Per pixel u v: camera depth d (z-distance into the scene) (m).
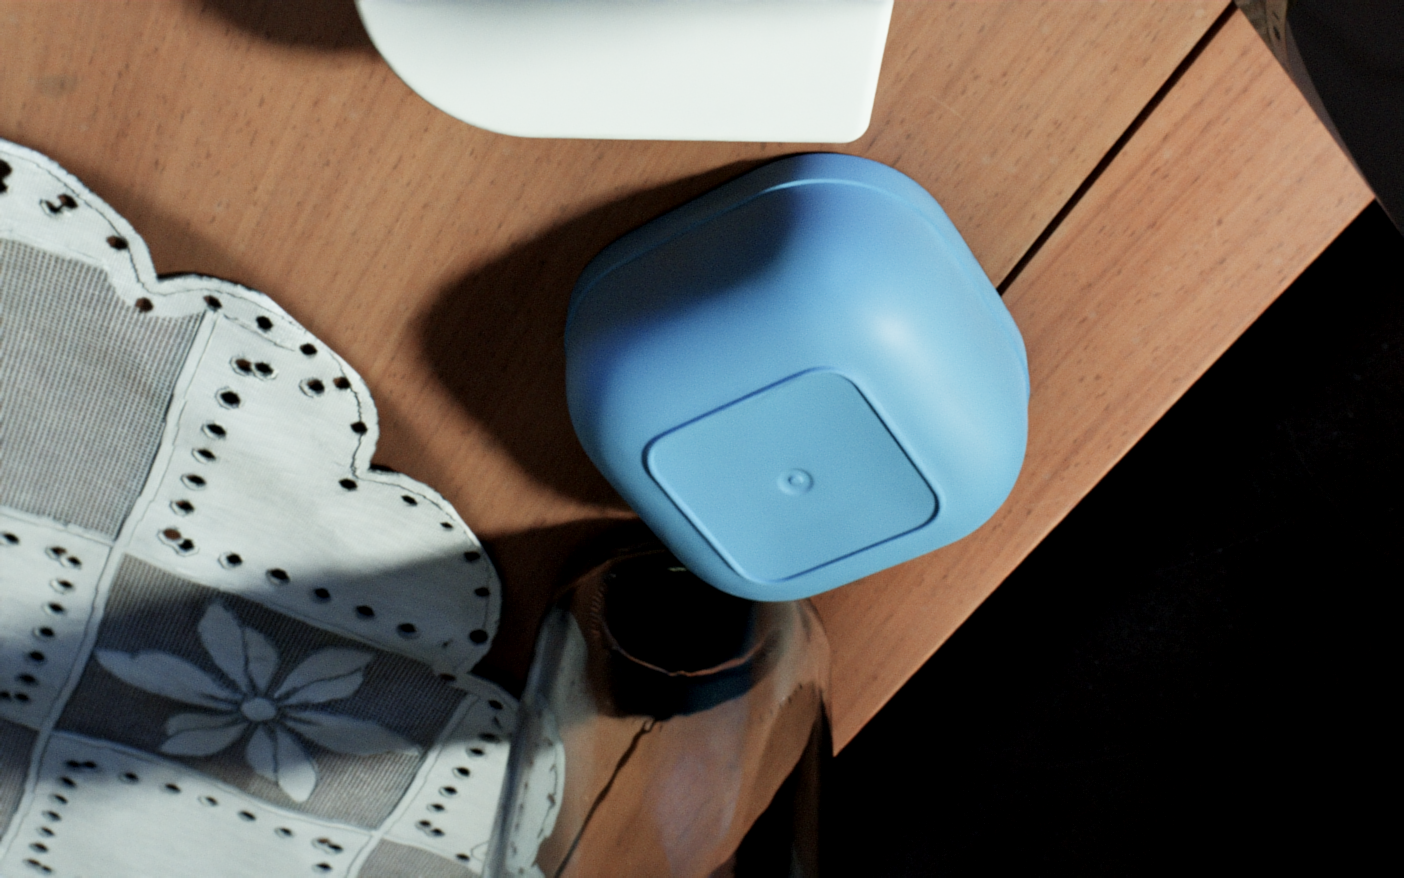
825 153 0.281
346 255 0.301
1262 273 0.292
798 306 0.252
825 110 0.224
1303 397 0.494
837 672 0.372
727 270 0.262
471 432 0.329
